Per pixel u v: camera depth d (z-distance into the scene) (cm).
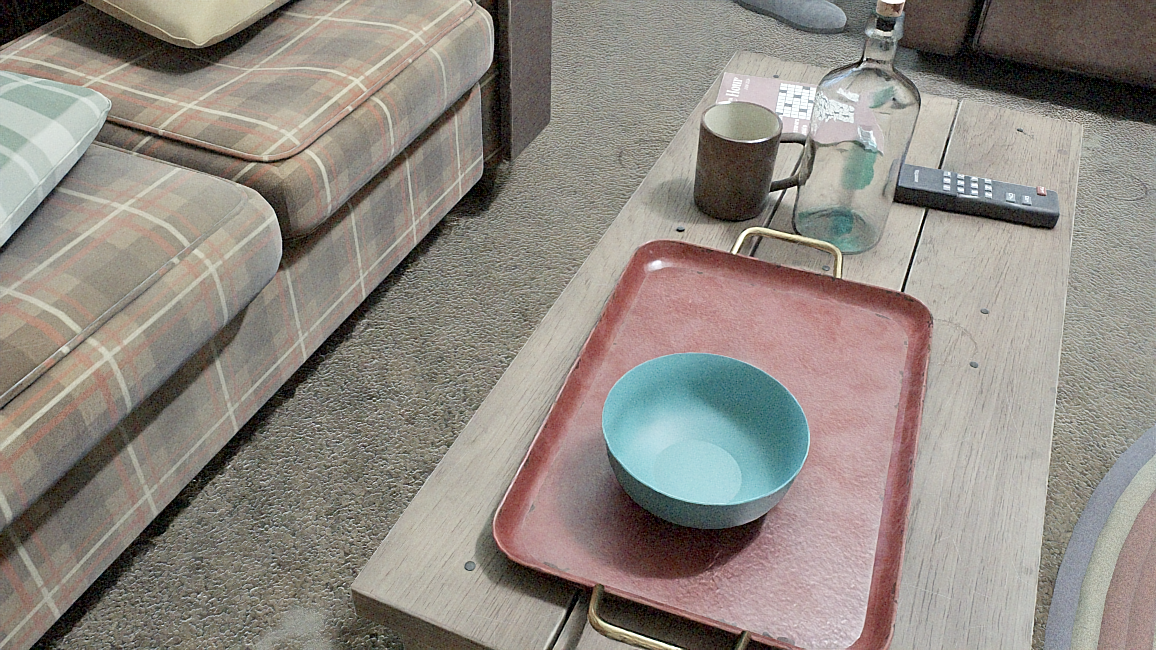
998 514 74.6
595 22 231.2
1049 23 194.1
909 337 89.0
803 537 72.1
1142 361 147.7
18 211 86.5
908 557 71.4
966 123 119.3
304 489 124.9
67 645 107.8
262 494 124.1
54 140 91.4
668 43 224.0
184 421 106.3
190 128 109.0
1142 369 146.4
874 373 85.4
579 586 67.3
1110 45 191.7
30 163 88.2
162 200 95.0
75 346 83.2
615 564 69.8
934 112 121.2
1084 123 201.7
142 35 126.2
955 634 66.7
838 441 79.3
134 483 101.7
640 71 213.3
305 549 118.1
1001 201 102.8
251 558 117.0
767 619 66.8
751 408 77.7
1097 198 180.8
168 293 90.2
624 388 75.6
